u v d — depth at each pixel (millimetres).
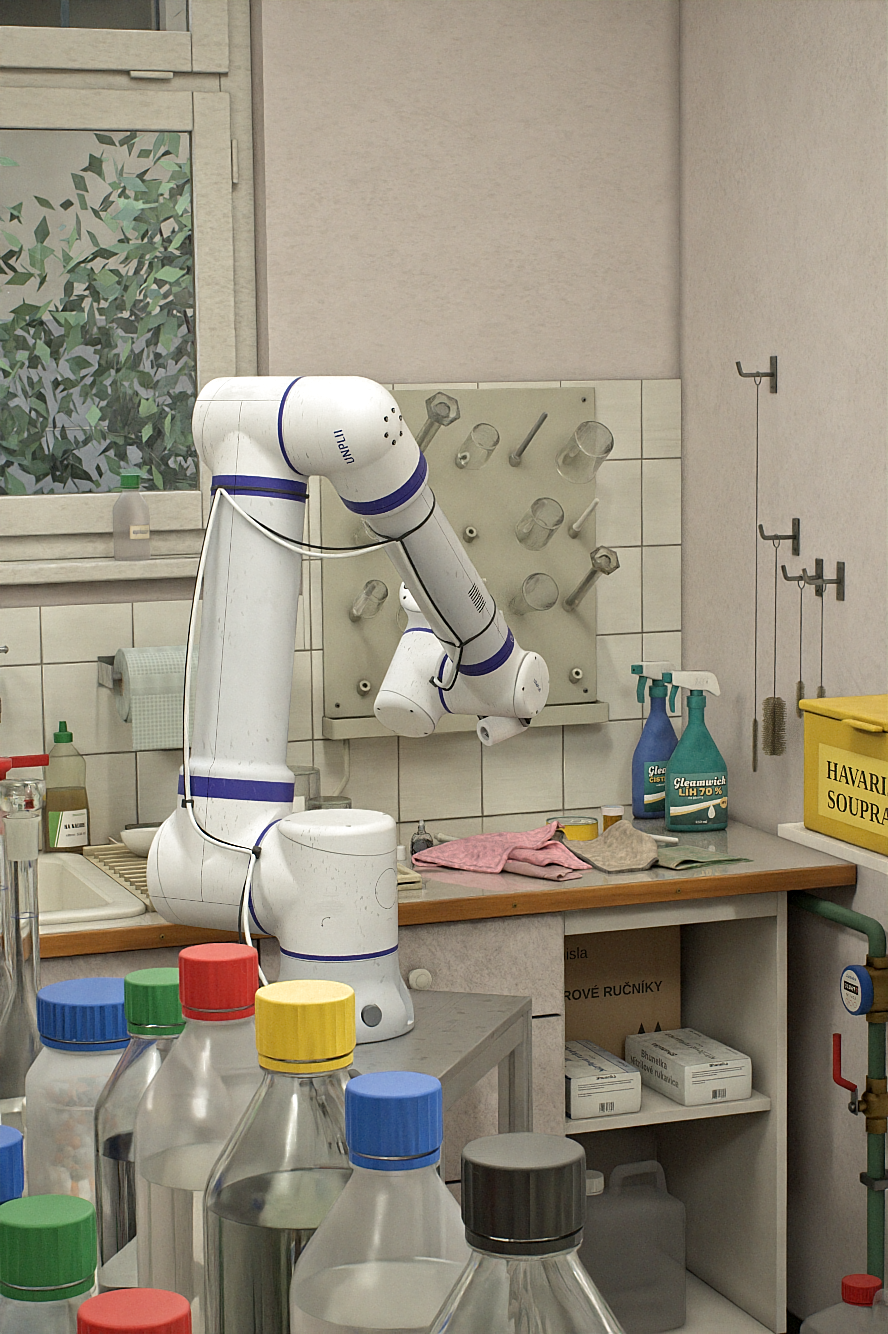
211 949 1078
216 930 3889
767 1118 4324
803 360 4330
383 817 3595
